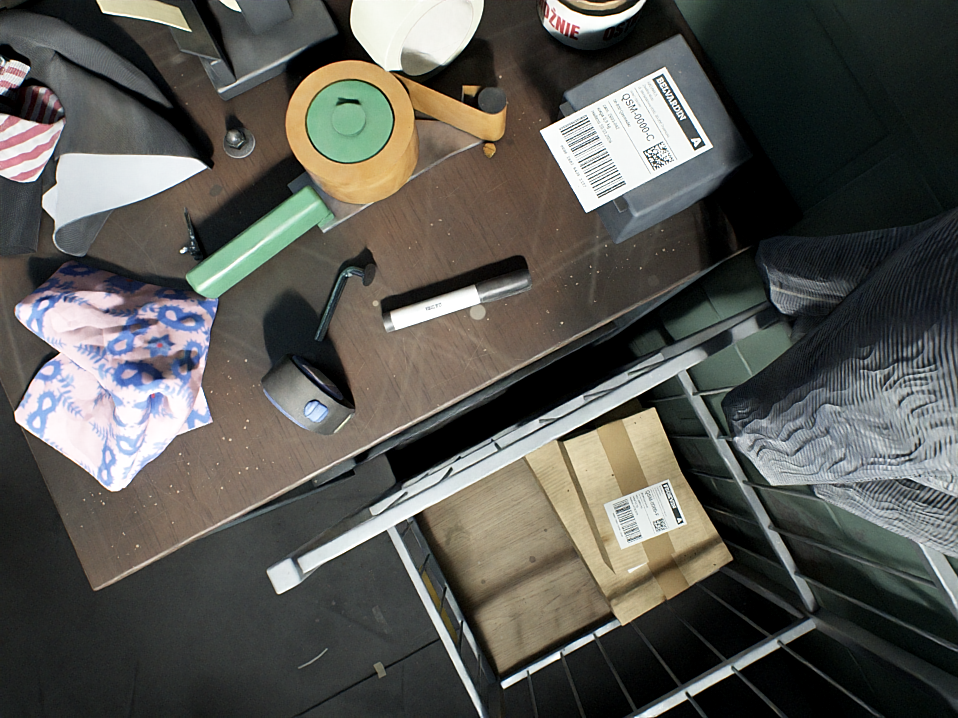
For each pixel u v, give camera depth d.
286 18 0.554
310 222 0.531
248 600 1.377
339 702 1.351
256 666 1.361
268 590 1.378
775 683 1.345
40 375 0.535
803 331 0.466
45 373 0.535
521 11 0.577
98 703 1.357
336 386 0.526
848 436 0.348
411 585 1.376
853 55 0.431
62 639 1.372
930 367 0.265
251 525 1.394
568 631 1.266
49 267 0.556
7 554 1.394
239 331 0.548
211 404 0.541
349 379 0.542
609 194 0.479
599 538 1.055
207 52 0.508
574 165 0.482
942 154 0.403
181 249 0.552
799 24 0.461
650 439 1.048
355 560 1.383
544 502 1.294
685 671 1.350
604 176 0.481
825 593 0.950
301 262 0.554
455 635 1.153
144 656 1.367
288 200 0.513
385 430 0.537
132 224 0.559
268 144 0.566
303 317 0.549
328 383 0.501
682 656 1.353
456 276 0.551
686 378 0.931
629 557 1.028
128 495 0.534
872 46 0.412
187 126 0.569
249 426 0.539
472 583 1.278
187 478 0.535
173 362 0.493
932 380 0.267
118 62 0.540
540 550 1.284
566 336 0.544
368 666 1.359
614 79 0.490
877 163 0.458
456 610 1.246
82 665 1.366
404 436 1.071
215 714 1.352
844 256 0.363
